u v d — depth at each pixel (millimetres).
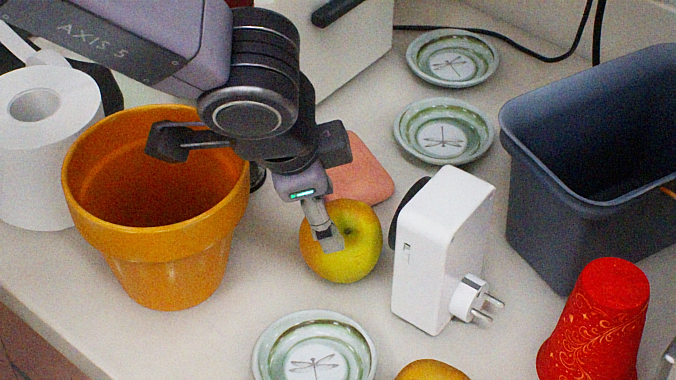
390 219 864
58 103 836
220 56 513
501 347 766
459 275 747
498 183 898
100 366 751
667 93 839
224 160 777
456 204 706
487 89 996
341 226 776
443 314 758
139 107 772
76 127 799
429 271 716
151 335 772
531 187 763
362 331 748
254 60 529
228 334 773
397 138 908
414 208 703
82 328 777
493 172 908
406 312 767
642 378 745
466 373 748
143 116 777
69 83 840
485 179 902
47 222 844
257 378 716
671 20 936
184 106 774
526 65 1026
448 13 1093
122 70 508
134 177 800
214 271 769
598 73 796
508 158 922
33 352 951
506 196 886
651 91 832
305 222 778
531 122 774
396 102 980
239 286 809
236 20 541
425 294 737
